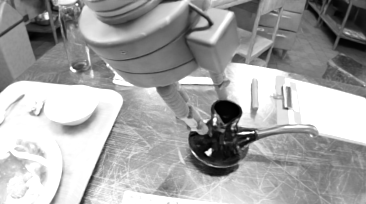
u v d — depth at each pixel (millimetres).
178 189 393
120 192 381
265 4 1409
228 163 392
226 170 427
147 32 134
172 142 474
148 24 136
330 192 386
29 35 2874
